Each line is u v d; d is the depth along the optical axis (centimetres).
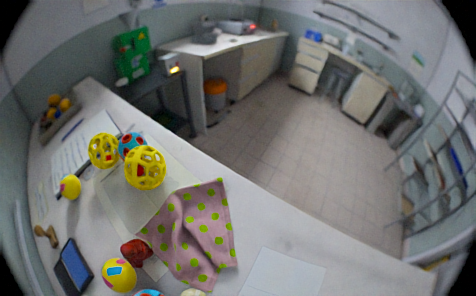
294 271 21.2
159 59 86.9
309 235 25.5
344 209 117.5
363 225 106.4
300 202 121.7
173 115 144.7
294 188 129.7
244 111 189.2
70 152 29.6
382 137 194.6
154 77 94.4
